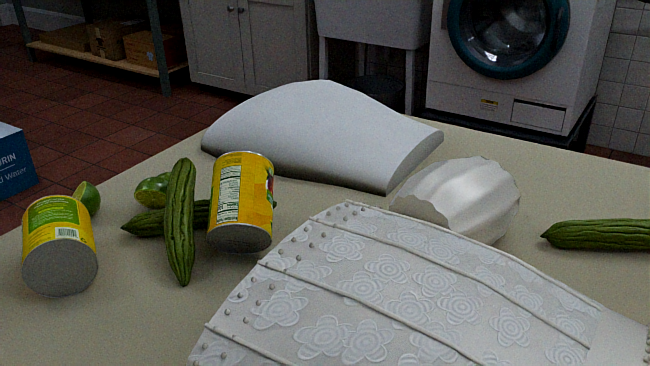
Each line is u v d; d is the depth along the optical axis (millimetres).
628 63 2575
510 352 431
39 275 609
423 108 3251
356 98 939
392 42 2532
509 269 519
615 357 451
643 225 663
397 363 415
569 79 2118
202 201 735
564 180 830
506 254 542
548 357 434
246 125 885
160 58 3385
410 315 447
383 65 3271
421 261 503
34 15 4926
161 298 627
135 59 3605
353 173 816
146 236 726
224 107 3348
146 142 2960
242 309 472
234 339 450
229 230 644
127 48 3604
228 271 666
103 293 637
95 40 3728
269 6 2943
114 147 2918
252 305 471
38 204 663
